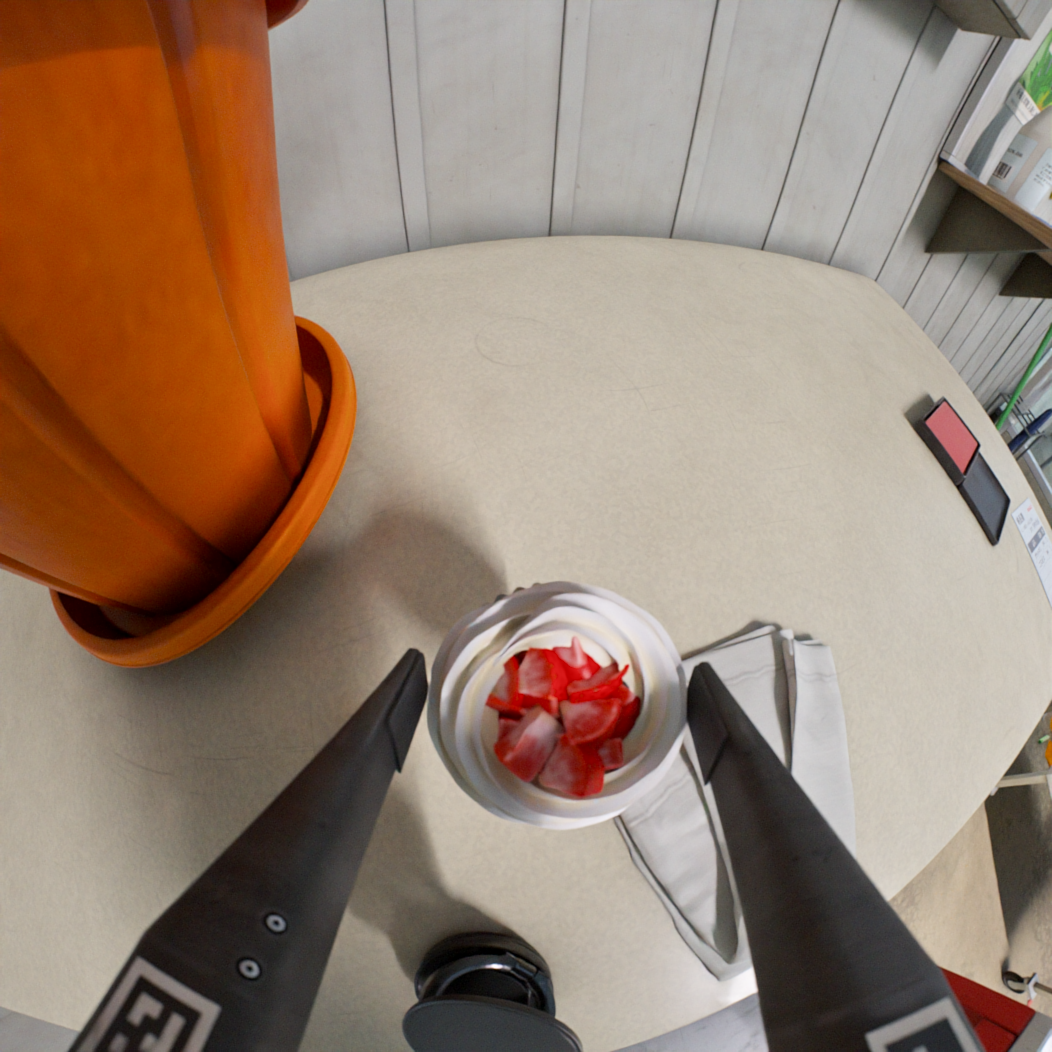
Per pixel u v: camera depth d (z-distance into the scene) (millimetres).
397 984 115
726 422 268
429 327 305
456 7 156
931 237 384
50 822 113
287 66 164
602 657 98
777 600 210
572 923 137
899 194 325
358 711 83
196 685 178
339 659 192
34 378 56
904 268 459
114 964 80
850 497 245
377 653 194
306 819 54
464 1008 70
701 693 96
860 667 191
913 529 235
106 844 120
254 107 74
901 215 359
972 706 169
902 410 298
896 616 204
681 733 102
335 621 200
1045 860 443
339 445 208
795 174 330
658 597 211
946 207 321
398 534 223
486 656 101
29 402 57
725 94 246
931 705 175
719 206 387
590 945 130
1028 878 435
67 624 147
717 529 230
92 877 105
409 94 227
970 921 434
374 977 115
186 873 126
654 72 230
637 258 373
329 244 349
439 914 137
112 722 159
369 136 258
